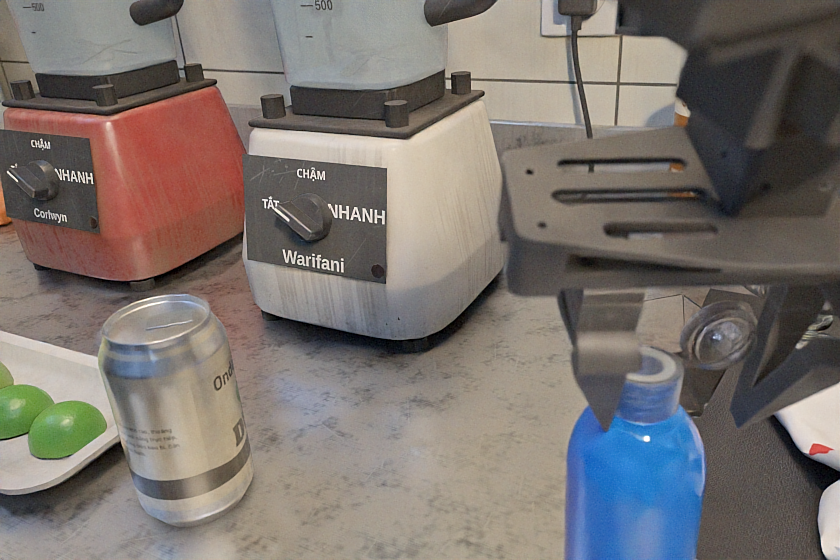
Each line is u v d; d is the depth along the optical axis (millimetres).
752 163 193
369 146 512
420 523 403
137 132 660
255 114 960
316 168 531
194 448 383
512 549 382
